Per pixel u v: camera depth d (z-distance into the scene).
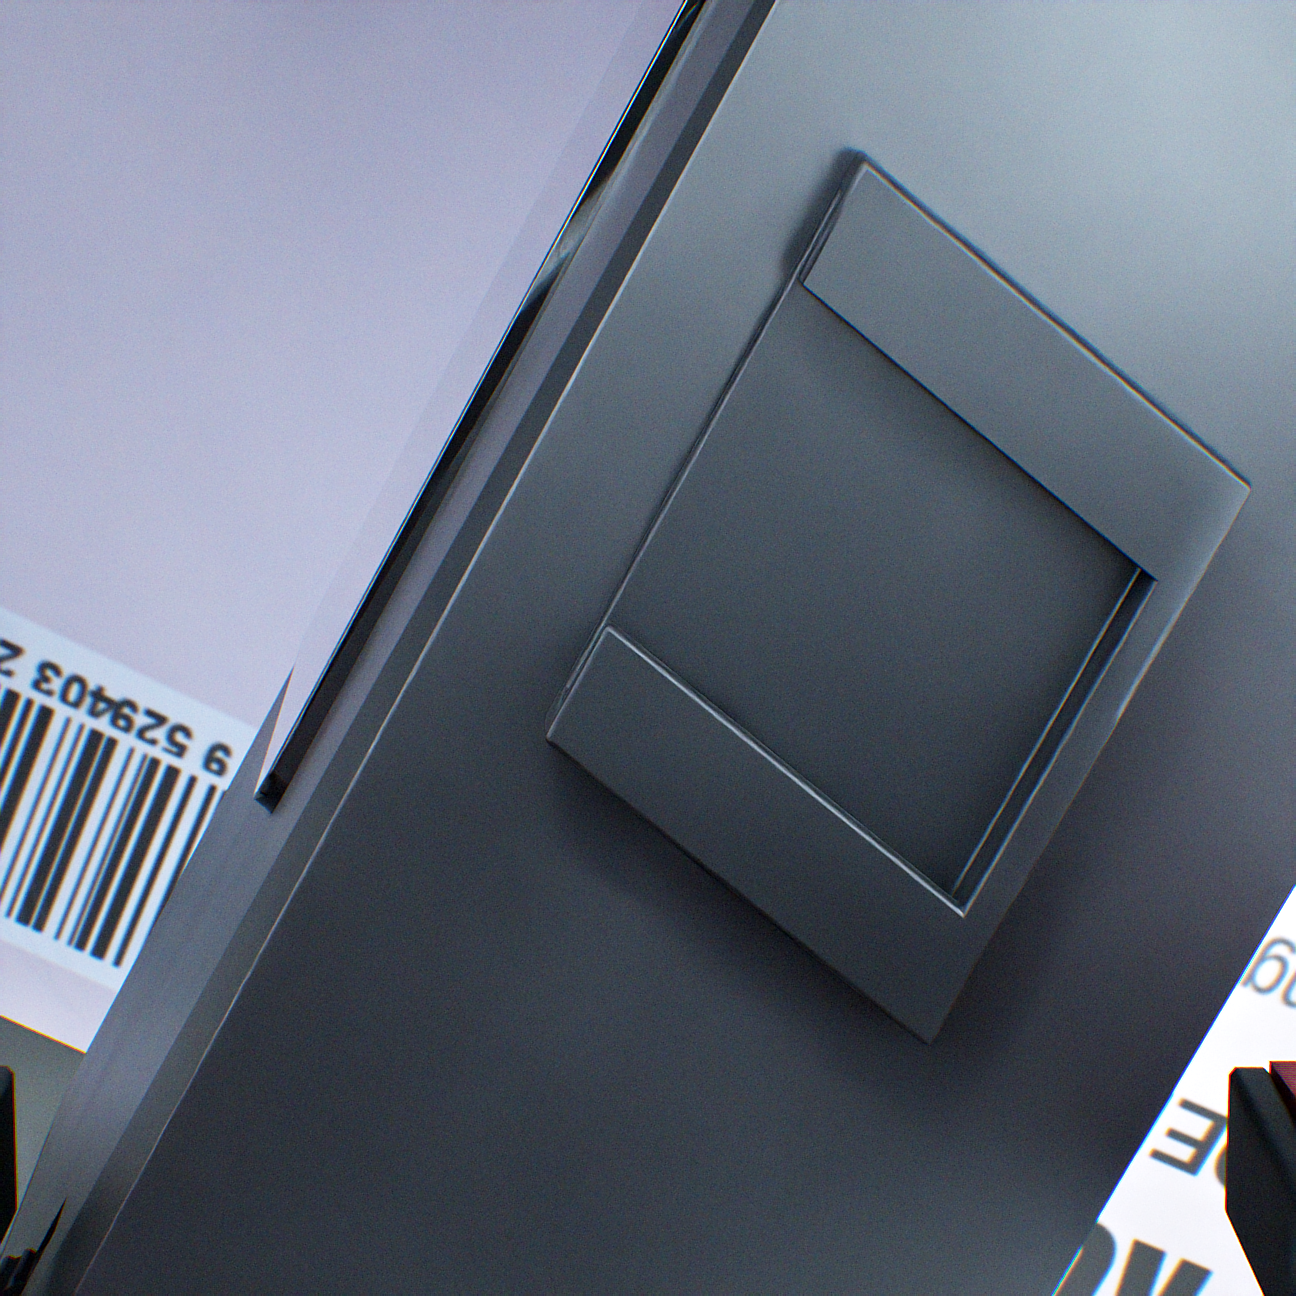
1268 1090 0.157
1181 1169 0.294
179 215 0.246
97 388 0.253
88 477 0.257
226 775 0.270
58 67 0.241
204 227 0.247
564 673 0.130
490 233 0.247
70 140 0.244
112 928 0.277
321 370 0.253
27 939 0.278
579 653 0.130
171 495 0.258
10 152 0.244
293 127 0.243
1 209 0.246
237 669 0.265
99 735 0.268
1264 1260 0.151
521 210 0.246
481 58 0.241
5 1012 0.282
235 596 0.262
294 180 0.245
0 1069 0.159
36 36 0.240
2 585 0.262
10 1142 0.159
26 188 0.246
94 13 0.239
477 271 0.249
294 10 0.239
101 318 0.251
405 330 0.251
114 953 0.279
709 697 0.129
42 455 0.256
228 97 0.242
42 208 0.246
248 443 0.256
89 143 0.244
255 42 0.240
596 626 0.129
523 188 0.246
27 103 0.242
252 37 0.240
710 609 0.129
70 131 0.243
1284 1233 0.146
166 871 0.275
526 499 0.129
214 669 0.265
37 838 0.273
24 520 0.259
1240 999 0.285
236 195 0.246
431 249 0.248
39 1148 0.291
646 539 0.128
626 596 0.129
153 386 0.253
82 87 0.242
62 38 0.240
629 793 0.128
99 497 0.258
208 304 0.250
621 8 0.239
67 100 0.242
